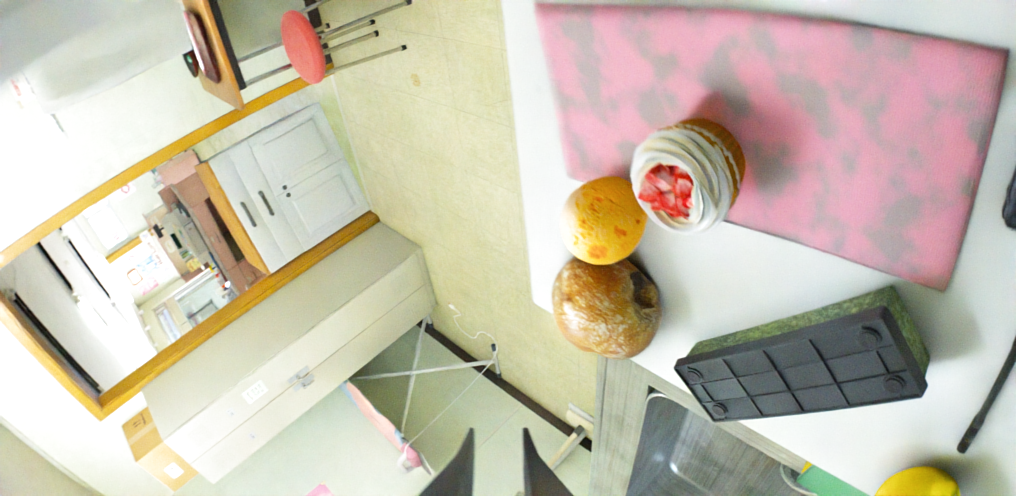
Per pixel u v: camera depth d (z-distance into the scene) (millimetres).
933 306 235
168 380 2384
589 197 341
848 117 222
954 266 215
